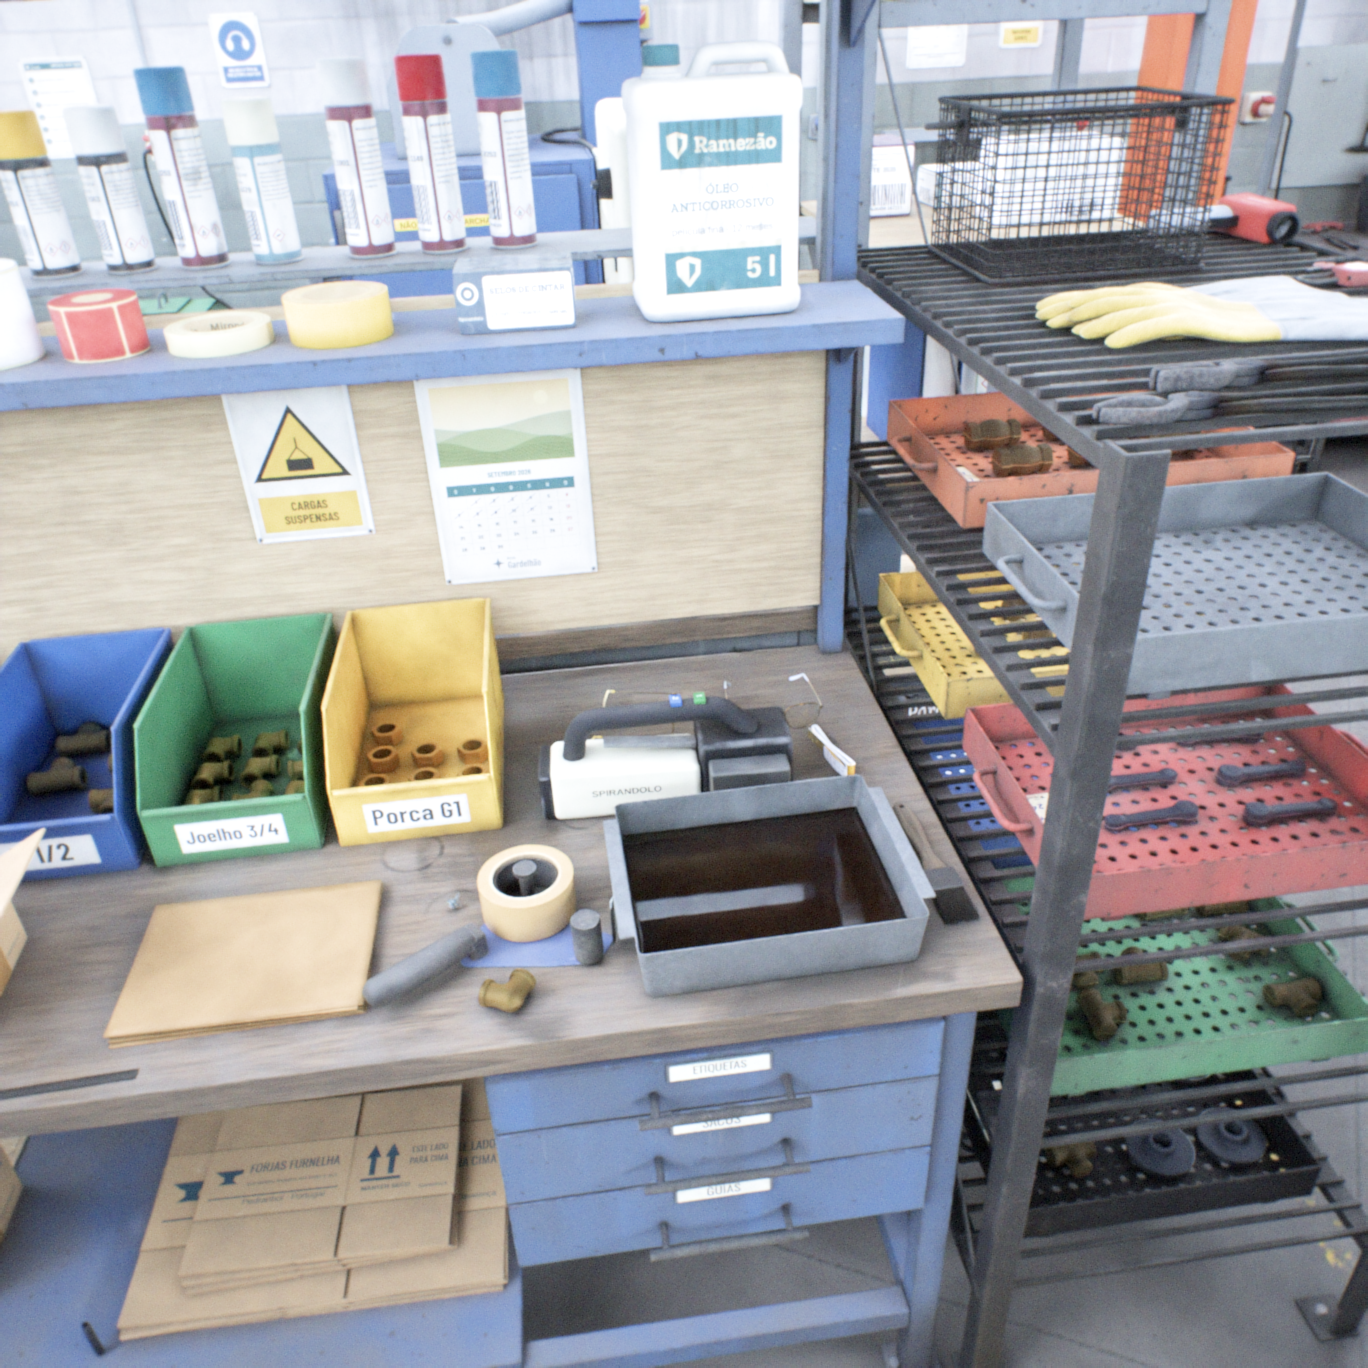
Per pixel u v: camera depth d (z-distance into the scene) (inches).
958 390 75.18
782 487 65.72
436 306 60.05
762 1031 46.68
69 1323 62.82
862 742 62.52
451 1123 70.50
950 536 89.61
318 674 59.37
